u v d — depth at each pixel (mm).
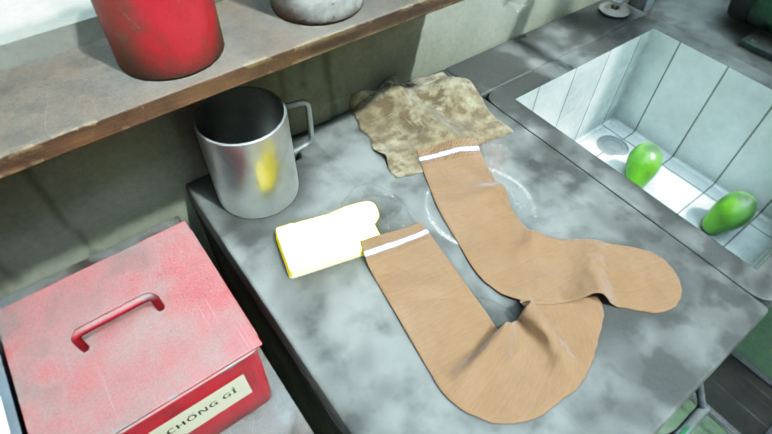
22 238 601
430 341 547
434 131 742
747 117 920
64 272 656
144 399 412
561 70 885
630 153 1006
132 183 648
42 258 636
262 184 611
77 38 499
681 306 584
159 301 455
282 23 532
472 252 624
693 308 583
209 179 700
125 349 440
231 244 629
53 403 408
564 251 629
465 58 910
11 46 467
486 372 517
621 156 1081
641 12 1025
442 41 842
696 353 547
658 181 1036
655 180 1038
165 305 468
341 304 578
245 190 612
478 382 513
